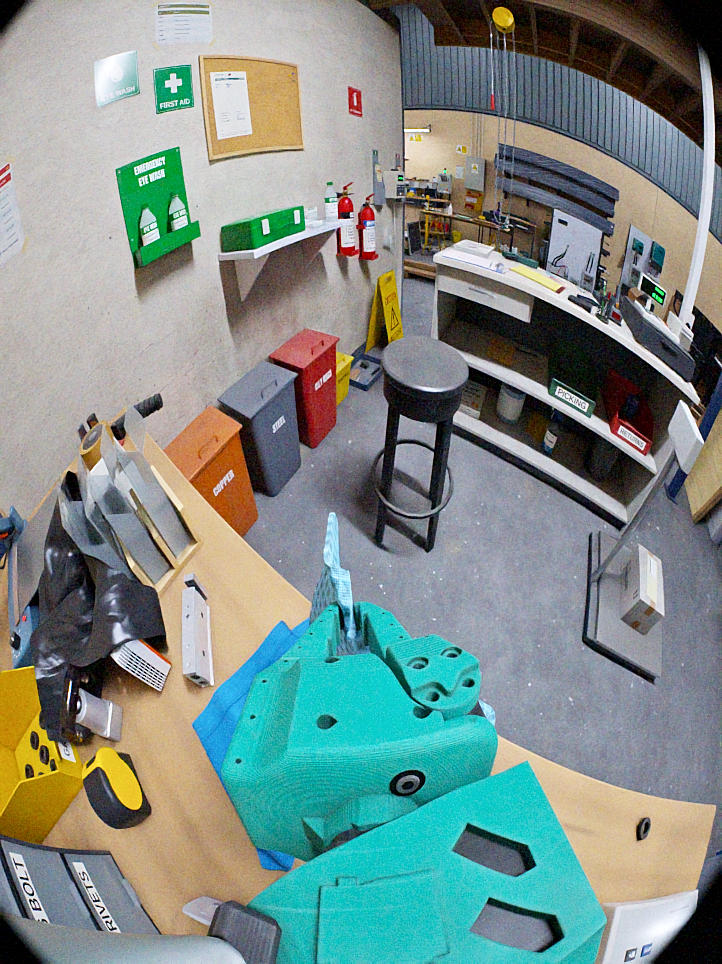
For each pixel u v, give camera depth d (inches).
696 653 24.50
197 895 4.95
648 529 48.39
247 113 33.93
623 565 41.10
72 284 23.47
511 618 44.48
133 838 5.74
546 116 124.42
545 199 158.48
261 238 39.67
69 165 15.09
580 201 149.15
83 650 8.06
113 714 8.66
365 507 61.76
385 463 45.89
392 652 2.93
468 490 62.48
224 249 43.25
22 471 22.81
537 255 207.25
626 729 25.53
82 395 30.34
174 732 9.37
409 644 3.04
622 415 48.06
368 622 4.73
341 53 40.48
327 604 6.99
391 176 73.33
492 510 58.72
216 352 51.45
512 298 45.82
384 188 74.68
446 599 48.44
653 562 33.62
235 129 34.00
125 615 8.91
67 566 11.29
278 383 54.82
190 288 41.70
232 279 48.52
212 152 33.12
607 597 39.25
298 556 55.73
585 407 47.33
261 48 27.70
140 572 11.85
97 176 19.79
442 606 47.76
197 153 31.38
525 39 37.20
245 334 56.18
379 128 64.04
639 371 44.36
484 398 76.02
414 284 150.43
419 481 65.00
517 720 34.02
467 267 47.77
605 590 40.19
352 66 45.04
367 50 44.93
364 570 53.24
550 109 117.11
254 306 55.57
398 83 60.50
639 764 20.04
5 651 8.83
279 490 65.19
